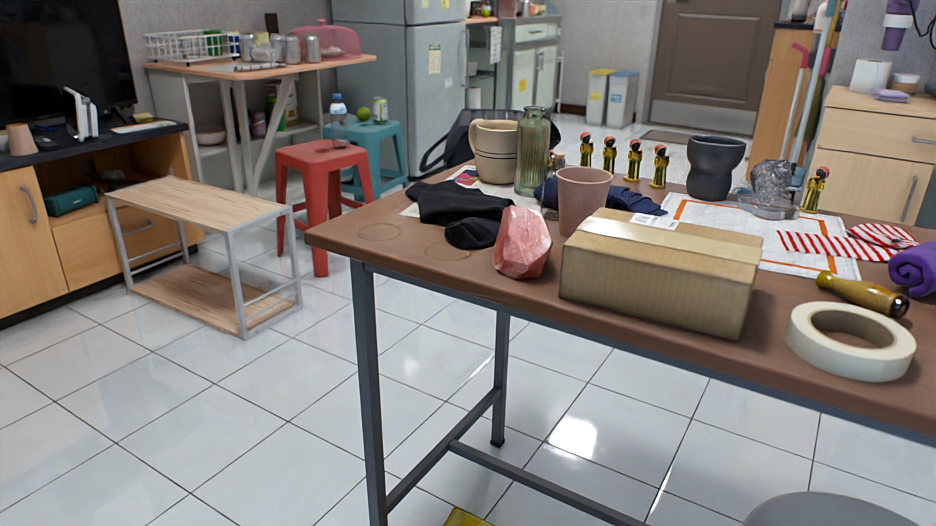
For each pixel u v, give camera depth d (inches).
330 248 34.22
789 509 31.38
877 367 22.24
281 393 68.02
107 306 84.92
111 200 83.03
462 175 45.01
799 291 29.10
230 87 115.48
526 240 29.71
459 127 103.00
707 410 66.40
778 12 166.53
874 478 57.36
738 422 64.63
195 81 99.30
